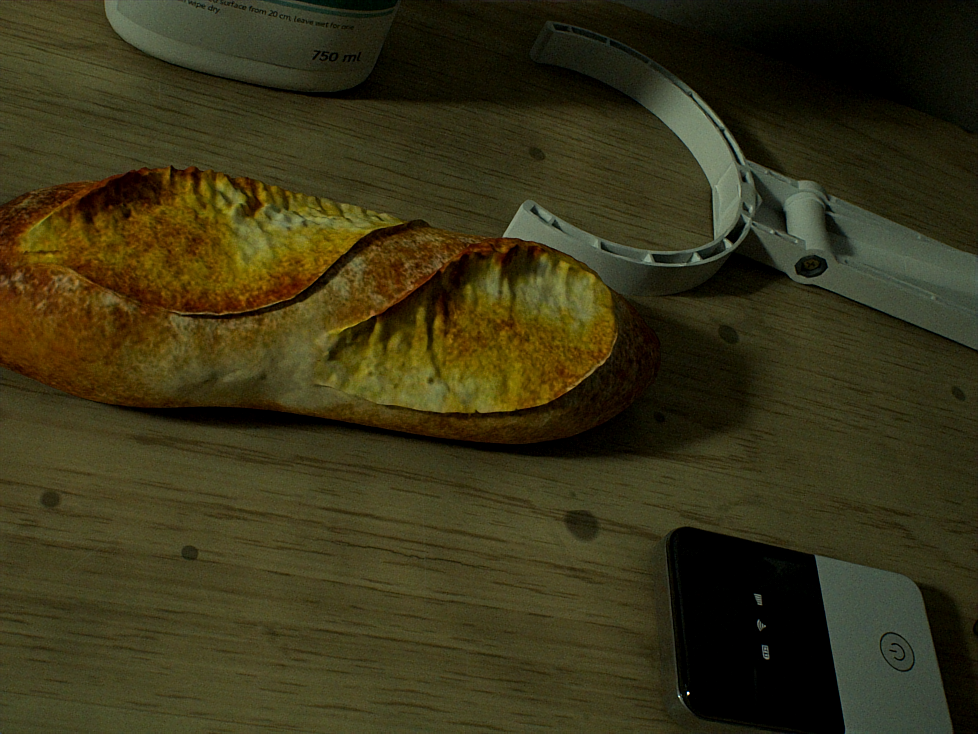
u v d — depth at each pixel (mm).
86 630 283
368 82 452
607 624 343
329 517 329
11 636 275
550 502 362
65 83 390
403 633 316
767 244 467
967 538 428
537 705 318
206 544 309
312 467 337
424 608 323
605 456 383
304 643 303
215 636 295
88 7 417
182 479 318
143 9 395
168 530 307
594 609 345
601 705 326
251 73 417
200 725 280
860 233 501
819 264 477
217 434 331
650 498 379
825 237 475
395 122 443
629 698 331
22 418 310
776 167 529
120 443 317
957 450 457
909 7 584
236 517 317
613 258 417
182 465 321
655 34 559
